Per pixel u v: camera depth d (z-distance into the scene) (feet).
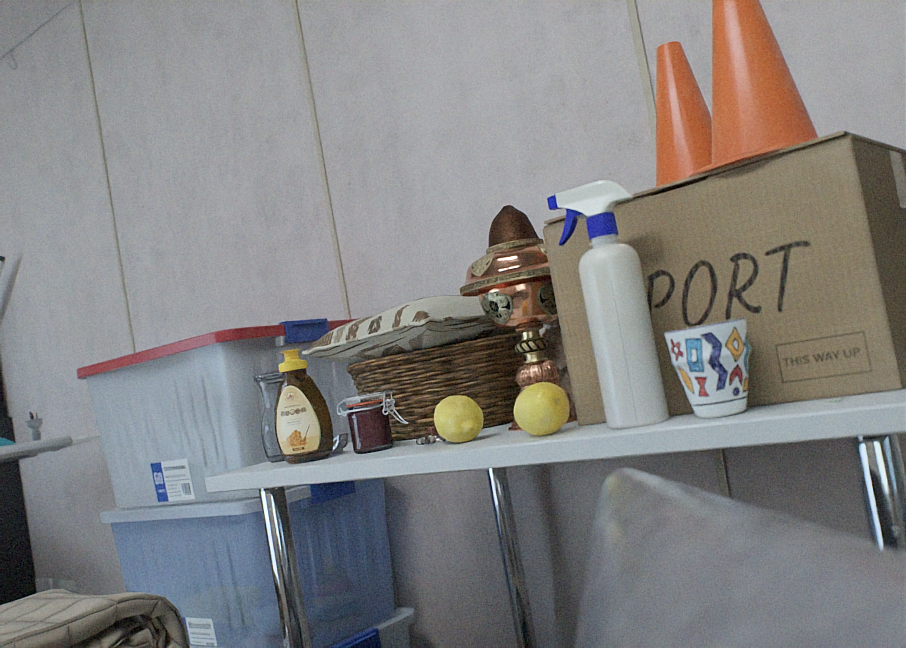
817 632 1.044
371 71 6.644
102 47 8.920
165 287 8.510
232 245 7.824
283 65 7.250
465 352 4.150
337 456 4.123
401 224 6.558
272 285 7.521
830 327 2.780
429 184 6.364
